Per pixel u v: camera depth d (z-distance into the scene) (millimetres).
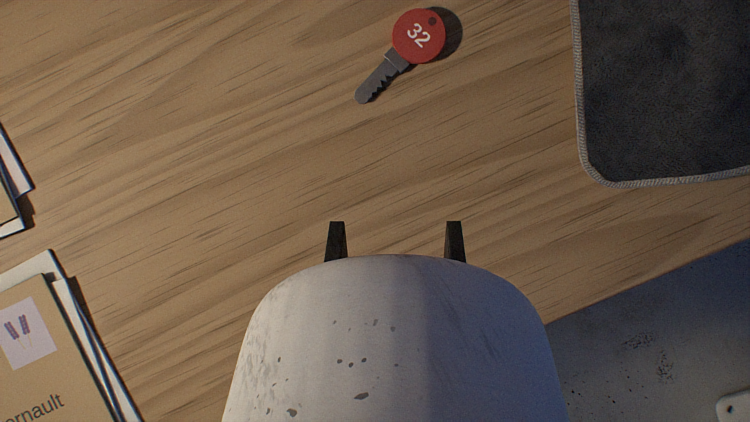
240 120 252
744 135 236
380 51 248
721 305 358
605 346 363
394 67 245
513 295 118
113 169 256
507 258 250
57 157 257
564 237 248
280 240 254
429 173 250
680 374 362
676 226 246
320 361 99
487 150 248
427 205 250
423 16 242
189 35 251
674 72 233
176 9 251
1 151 257
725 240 245
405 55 243
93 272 259
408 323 103
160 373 260
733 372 360
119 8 252
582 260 248
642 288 360
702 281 358
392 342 100
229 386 259
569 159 246
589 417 366
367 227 252
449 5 245
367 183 251
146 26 252
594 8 238
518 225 249
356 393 92
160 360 260
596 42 239
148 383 261
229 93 252
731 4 217
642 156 242
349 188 252
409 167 250
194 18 251
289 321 110
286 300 116
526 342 109
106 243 258
